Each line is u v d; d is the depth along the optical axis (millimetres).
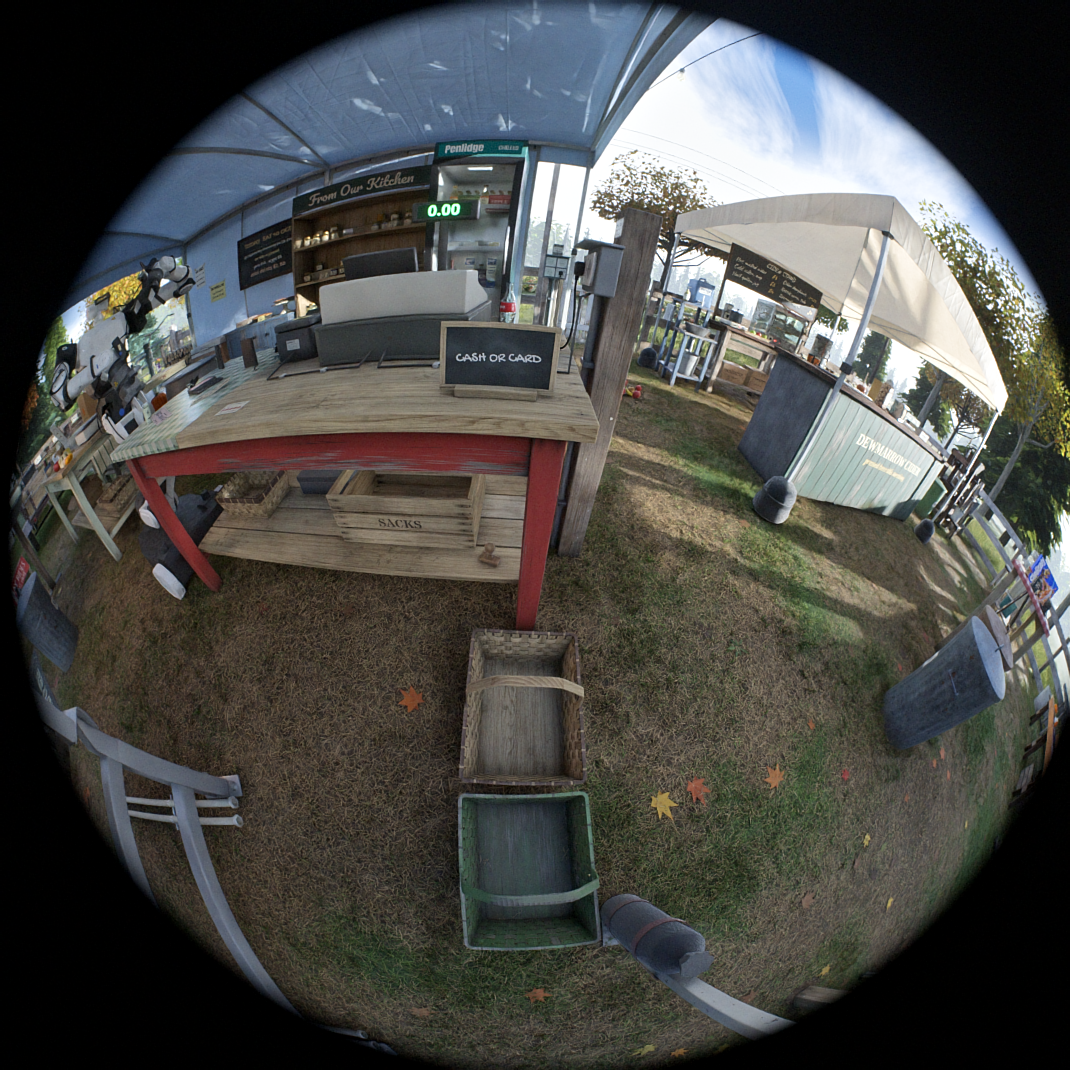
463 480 1178
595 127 1014
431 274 519
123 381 259
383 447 547
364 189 1157
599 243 488
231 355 1765
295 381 546
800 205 848
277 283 1721
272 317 1701
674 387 3222
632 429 2233
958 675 461
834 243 1620
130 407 433
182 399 524
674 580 1266
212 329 1748
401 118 719
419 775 668
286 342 619
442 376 489
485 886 472
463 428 472
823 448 1641
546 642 896
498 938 315
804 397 1560
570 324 3952
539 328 456
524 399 511
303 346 644
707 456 2105
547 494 626
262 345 1819
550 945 296
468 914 346
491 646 902
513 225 1430
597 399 829
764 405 1967
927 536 1964
